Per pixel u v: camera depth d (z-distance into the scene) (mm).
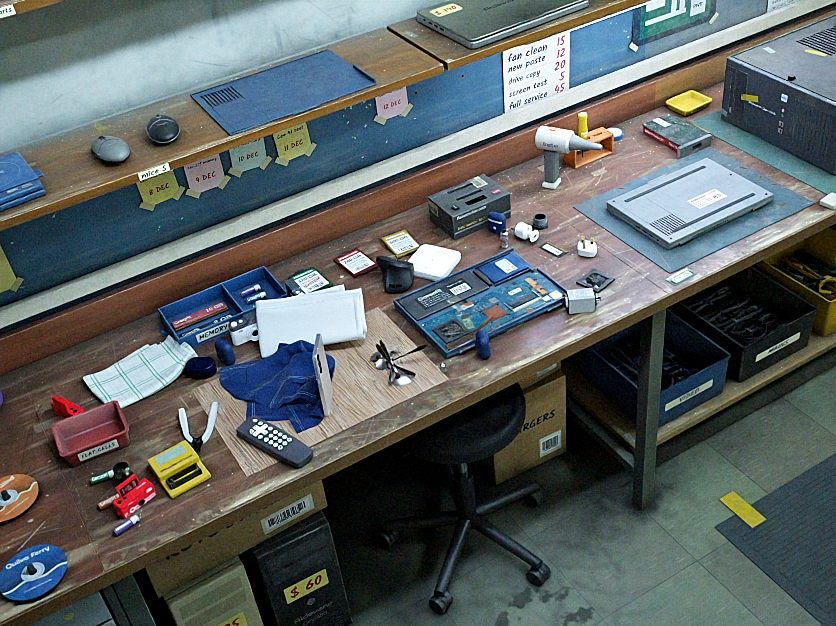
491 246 2439
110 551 1815
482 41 2160
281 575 2282
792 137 2596
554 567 2596
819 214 2408
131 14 2008
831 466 2762
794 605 2441
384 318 2260
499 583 2575
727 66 2698
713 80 2955
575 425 2983
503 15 2228
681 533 2640
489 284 2287
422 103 2485
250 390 2111
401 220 2568
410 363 2132
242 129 1974
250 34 2160
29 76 1966
